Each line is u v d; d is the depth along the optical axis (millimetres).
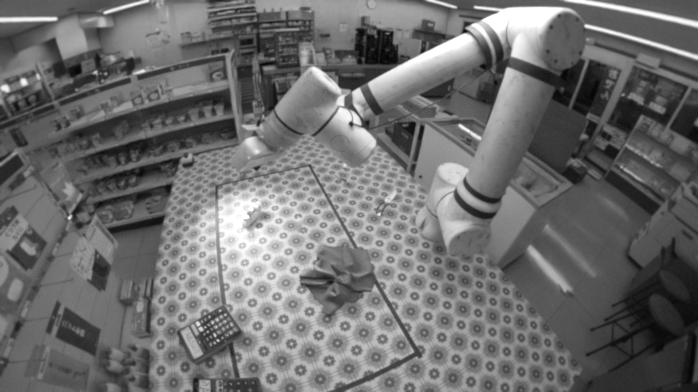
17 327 306
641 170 2439
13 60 1834
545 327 585
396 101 623
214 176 1244
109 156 1572
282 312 688
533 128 450
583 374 908
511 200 1297
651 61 1859
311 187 1190
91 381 512
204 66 1715
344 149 564
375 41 4278
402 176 1289
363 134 568
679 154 1747
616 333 1052
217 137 2008
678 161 1813
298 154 1438
